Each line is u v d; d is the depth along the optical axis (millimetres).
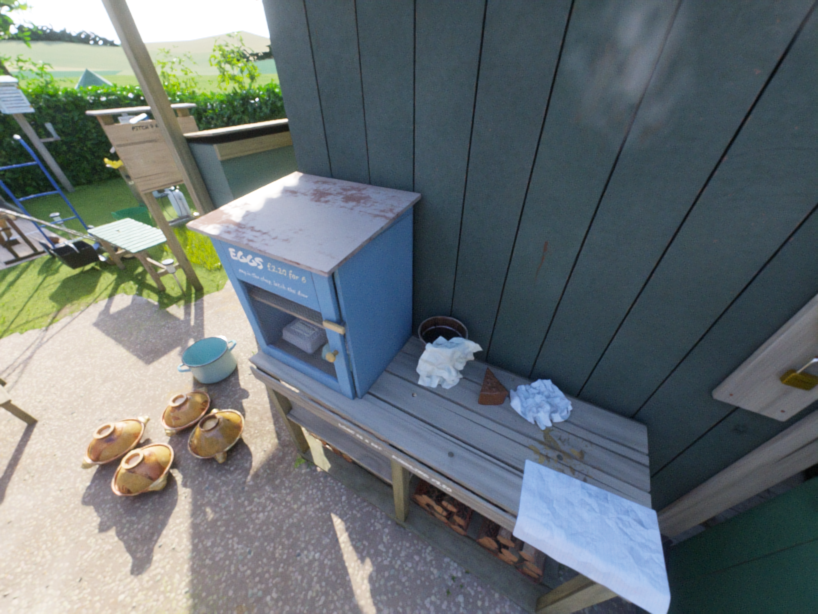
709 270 614
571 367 918
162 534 1336
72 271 3141
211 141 1569
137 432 1630
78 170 5500
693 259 618
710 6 441
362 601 1160
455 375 948
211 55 5144
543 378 999
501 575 1148
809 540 653
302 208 804
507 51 583
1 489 1489
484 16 575
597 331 811
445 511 1210
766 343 627
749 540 793
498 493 734
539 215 721
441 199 825
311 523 1363
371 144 839
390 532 1333
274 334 1118
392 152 821
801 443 690
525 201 739
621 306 742
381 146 827
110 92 5556
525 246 780
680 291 661
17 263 3281
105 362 2141
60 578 1223
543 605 1012
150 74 1341
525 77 591
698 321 676
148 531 1346
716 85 478
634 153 573
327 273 586
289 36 787
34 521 1381
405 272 941
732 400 711
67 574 1233
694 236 596
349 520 1371
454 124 703
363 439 909
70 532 1346
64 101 5265
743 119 485
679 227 609
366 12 666
